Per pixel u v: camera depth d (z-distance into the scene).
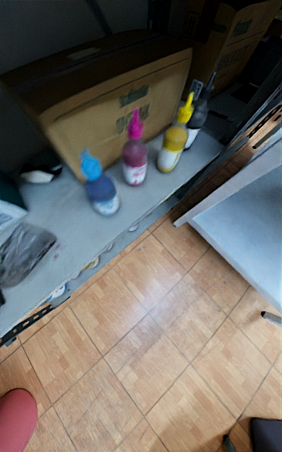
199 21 0.259
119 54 0.186
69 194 0.290
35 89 0.152
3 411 0.441
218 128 0.368
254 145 1.018
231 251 0.521
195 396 0.528
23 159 0.340
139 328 0.625
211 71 0.309
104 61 0.177
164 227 0.801
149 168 0.313
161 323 0.631
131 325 0.629
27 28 0.183
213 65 0.297
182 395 0.531
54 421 0.499
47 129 0.154
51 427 0.492
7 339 0.328
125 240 0.645
